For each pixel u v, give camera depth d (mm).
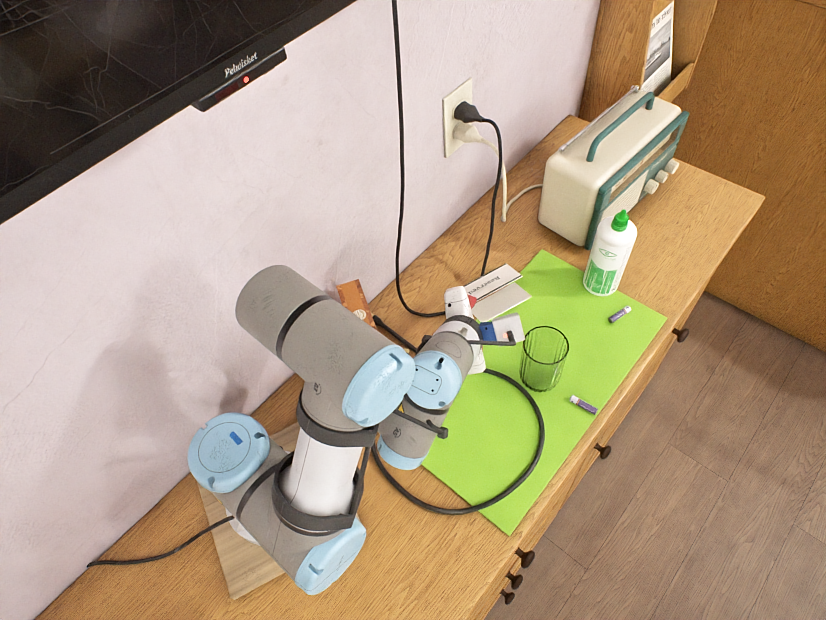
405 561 759
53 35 330
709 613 1412
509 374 902
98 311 584
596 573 1482
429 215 1019
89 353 602
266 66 457
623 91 1196
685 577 1462
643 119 986
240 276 721
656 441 1670
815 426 1662
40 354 557
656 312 948
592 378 887
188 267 647
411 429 654
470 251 1058
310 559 573
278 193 696
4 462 590
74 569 767
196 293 677
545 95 1131
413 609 726
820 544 1483
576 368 899
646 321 939
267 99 610
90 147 381
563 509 1579
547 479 803
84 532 744
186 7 381
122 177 528
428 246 1079
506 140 1101
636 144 952
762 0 1269
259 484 618
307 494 553
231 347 781
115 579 772
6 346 526
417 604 729
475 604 726
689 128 1594
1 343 520
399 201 918
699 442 1660
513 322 730
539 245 1054
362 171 803
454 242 1073
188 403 771
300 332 487
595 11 1109
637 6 1058
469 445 840
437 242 1076
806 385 1736
